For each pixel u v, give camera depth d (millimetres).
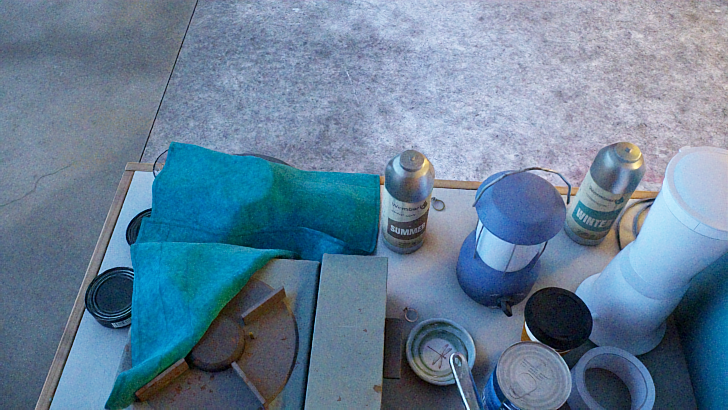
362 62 2435
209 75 2386
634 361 788
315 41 2507
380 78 2382
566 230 955
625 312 781
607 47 2497
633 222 974
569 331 743
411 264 926
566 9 2640
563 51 2481
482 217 752
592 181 848
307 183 973
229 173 908
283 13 2611
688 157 643
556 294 769
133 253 845
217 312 770
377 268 813
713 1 2679
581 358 790
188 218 910
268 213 897
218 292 780
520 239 732
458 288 903
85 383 817
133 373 707
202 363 738
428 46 2494
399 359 750
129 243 908
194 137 2198
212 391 732
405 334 861
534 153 2165
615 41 2519
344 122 2246
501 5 2653
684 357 844
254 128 2225
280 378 741
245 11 2617
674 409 802
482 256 829
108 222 967
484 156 2155
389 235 908
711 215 600
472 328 867
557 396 701
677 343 855
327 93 2333
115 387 694
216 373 745
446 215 979
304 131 2219
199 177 902
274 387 734
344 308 779
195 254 834
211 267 824
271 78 2378
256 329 779
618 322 804
